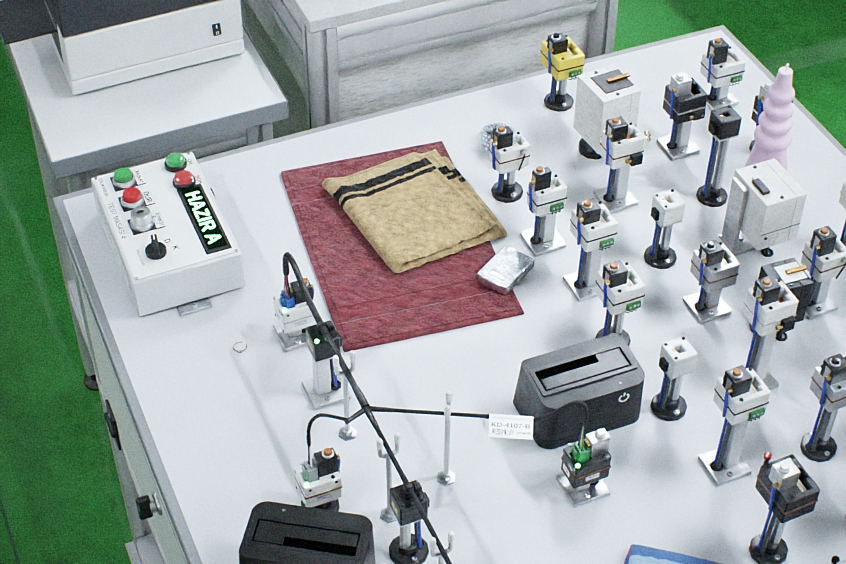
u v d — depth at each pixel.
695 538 1.544
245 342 1.749
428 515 1.567
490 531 1.552
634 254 1.860
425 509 1.467
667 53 2.174
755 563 1.519
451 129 2.040
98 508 2.682
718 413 1.670
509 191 1.930
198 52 2.128
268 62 2.410
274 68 2.382
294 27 2.138
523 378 1.627
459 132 2.035
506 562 1.523
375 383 1.703
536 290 1.813
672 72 2.139
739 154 2.005
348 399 1.607
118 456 2.248
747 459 1.621
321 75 2.124
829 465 1.613
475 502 1.580
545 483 1.598
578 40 2.300
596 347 1.645
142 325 1.768
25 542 2.623
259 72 2.136
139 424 1.656
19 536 2.632
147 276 1.740
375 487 1.594
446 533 1.550
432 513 1.569
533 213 1.915
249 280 1.824
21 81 2.126
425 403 1.681
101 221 1.888
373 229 1.856
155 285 1.748
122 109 2.074
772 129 1.882
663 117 2.062
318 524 1.471
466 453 1.629
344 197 1.900
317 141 2.020
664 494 1.587
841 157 2.002
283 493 1.587
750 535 1.546
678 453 1.628
